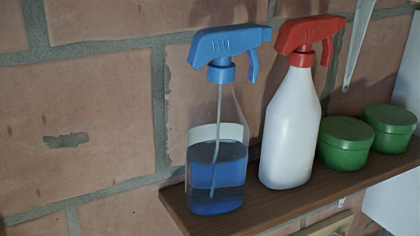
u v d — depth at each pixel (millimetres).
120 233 557
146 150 520
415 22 683
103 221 533
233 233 477
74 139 461
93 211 518
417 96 708
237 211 513
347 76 660
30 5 380
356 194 855
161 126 515
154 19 448
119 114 477
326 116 681
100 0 409
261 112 597
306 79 496
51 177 466
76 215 509
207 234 474
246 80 555
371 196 850
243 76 549
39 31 393
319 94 647
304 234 780
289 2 536
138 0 429
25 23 384
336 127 612
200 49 409
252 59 443
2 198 446
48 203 479
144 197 552
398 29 682
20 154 435
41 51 402
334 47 619
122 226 554
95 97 452
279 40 475
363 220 919
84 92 443
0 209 451
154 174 546
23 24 382
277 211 515
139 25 442
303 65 486
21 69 399
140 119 495
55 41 404
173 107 511
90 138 471
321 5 568
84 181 491
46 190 470
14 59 392
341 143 578
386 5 640
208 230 480
